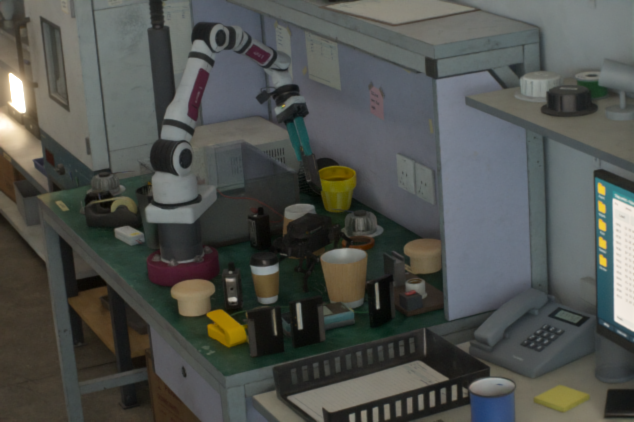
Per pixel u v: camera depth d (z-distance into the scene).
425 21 3.479
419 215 3.958
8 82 7.179
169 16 4.690
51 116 5.088
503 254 3.448
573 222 3.392
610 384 3.083
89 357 5.382
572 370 3.162
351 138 4.251
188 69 3.765
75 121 4.809
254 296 3.666
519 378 3.148
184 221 3.729
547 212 3.486
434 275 3.706
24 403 5.055
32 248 6.526
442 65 3.268
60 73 5.048
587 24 3.189
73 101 4.786
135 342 5.001
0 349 5.505
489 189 3.391
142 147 4.763
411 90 3.865
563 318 3.252
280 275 3.785
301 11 3.849
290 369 3.151
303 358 3.309
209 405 3.409
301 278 3.755
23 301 5.943
